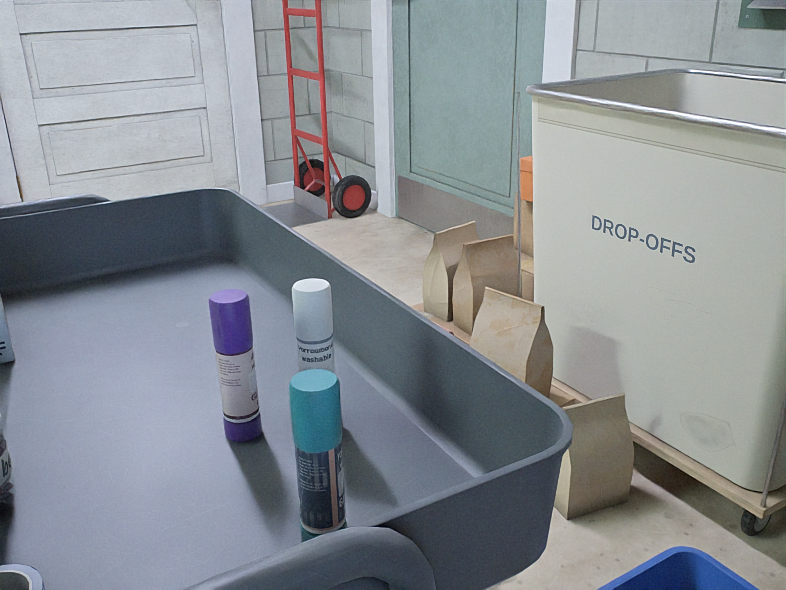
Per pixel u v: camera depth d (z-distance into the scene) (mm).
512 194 2763
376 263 2954
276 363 574
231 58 3431
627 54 2177
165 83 3342
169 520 410
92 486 439
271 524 406
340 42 3577
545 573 1417
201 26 3338
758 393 1358
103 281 737
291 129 3615
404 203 3404
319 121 3785
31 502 426
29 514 417
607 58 2240
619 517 1558
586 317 1694
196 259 790
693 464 1521
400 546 291
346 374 556
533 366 1584
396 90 3258
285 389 538
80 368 573
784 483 1446
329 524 375
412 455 461
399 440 476
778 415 1354
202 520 410
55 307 680
